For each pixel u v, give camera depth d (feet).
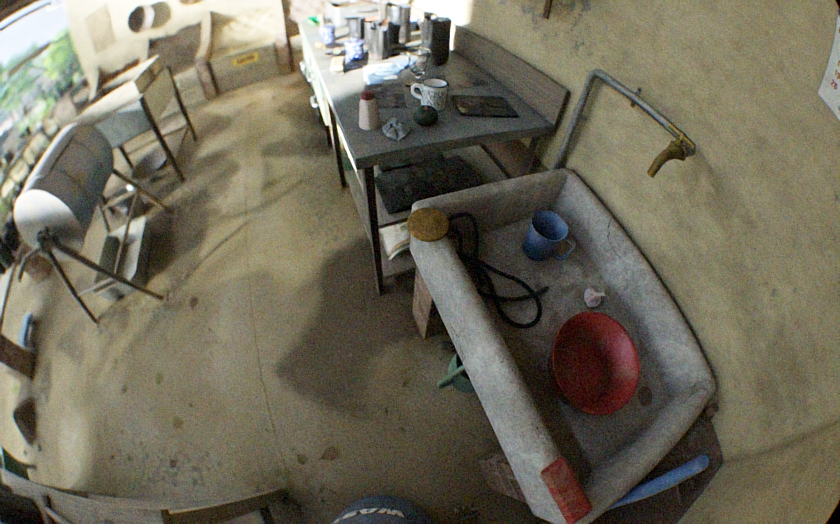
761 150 0.972
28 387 2.467
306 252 5.070
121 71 7.443
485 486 3.087
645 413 1.939
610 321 2.165
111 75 7.150
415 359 4.103
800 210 0.744
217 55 8.064
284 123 7.480
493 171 4.158
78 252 2.890
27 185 1.728
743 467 0.982
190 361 3.817
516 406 1.650
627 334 2.072
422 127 2.757
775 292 1.038
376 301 4.599
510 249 2.923
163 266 4.776
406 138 2.641
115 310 4.121
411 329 4.359
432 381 3.928
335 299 4.592
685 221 1.838
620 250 2.457
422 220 2.360
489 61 3.533
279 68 9.303
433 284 2.579
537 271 2.784
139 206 5.360
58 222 2.339
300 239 5.225
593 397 2.069
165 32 7.558
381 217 3.596
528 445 1.536
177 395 3.471
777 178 0.897
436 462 3.293
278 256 5.006
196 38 7.966
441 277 2.311
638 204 2.304
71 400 2.835
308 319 4.382
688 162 1.656
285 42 8.525
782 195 0.884
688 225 1.817
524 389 1.688
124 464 2.553
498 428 1.975
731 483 0.961
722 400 1.517
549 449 1.460
